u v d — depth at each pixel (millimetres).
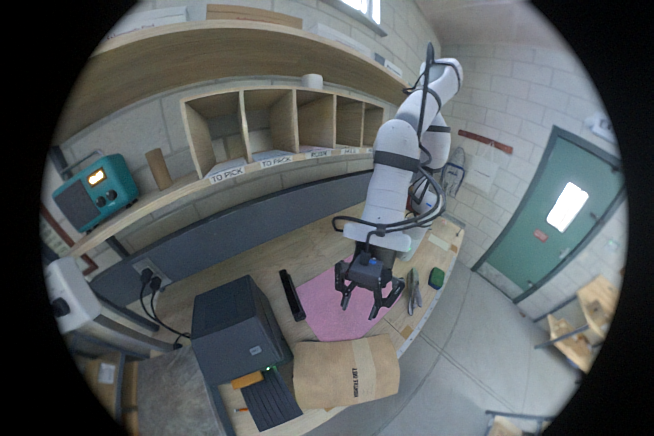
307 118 404
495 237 1017
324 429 318
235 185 464
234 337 185
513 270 818
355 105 355
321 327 359
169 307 281
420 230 456
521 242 717
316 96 287
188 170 309
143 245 245
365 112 451
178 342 198
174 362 118
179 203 328
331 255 609
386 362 230
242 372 144
